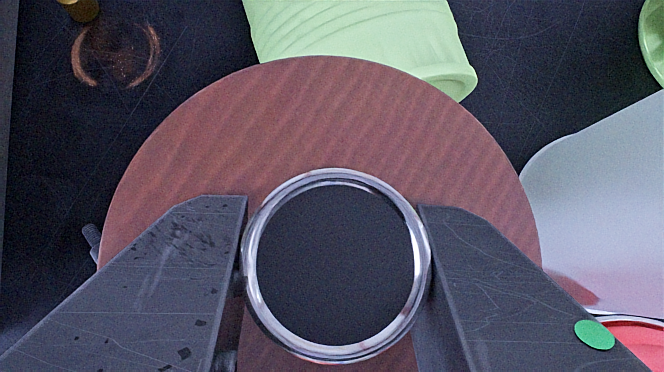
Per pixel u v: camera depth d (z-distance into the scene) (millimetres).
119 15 310
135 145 296
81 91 300
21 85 298
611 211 208
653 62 325
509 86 321
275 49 231
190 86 305
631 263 205
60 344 71
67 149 293
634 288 215
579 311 86
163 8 313
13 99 296
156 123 300
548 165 276
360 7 212
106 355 70
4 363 67
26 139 292
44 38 304
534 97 321
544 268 281
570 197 240
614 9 337
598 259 226
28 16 305
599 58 329
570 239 243
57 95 298
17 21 303
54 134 294
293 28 222
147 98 302
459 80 232
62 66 301
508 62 324
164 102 302
